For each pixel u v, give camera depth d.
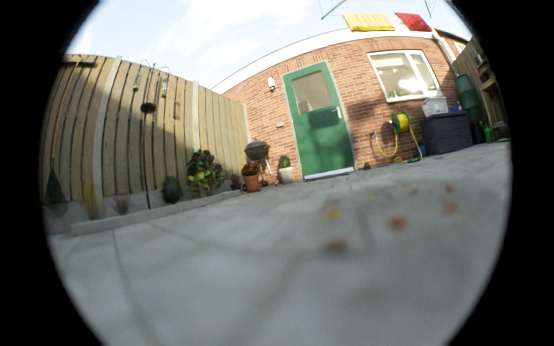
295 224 0.485
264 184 2.981
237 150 2.753
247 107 3.217
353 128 2.299
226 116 2.581
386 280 0.131
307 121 2.624
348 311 0.112
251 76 3.133
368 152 2.210
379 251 0.205
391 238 0.226
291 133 2.805
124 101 0.914
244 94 3.248
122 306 0.077
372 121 2.132
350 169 2.320
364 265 0.187
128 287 0.134
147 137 1.229
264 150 2.516
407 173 0.814
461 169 0.345
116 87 0.776
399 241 0.202
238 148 2.790
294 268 0.240
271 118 2.968
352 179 1.313
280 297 0.169
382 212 0.369
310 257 0.265
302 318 0.122
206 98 2.147
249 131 3.205
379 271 0.155
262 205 0.965
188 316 0.121
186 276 0.227
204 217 0.838
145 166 1.190
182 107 1.708
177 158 1.598
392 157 2.011
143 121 1.175
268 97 2.973
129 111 0.993
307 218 0.521
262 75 3.009
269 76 2.934
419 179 0.549
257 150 2.464
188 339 0.080
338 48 2.229
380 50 1.838
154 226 0.686
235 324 0.120
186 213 1.080
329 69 2.359
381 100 2.010
